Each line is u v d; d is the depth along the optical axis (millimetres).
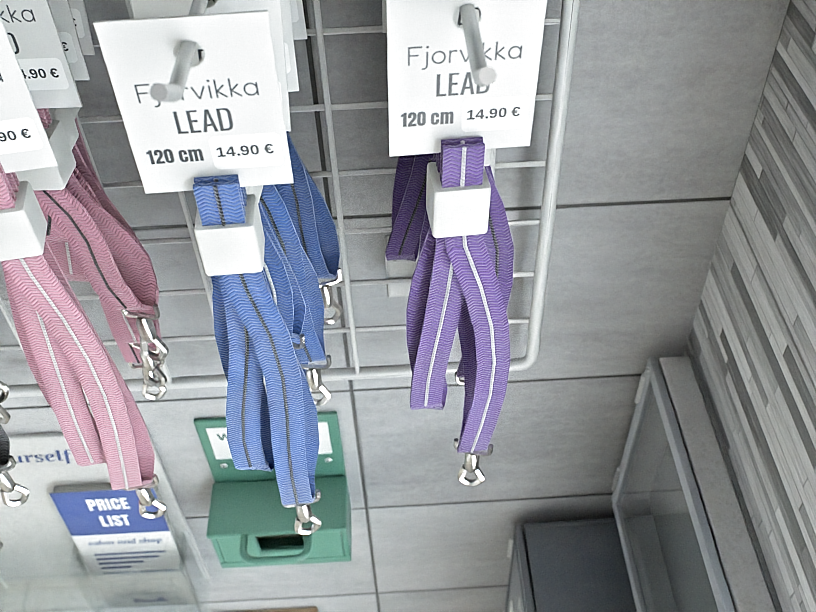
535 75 360
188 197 608
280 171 365
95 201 468
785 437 561
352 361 745
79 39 449
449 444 842
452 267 426
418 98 360
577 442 851
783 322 555
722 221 650
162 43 318
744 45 543
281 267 441
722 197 633
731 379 650
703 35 537
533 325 669
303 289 494
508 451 856
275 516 829
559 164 559
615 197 628
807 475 532
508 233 471
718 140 596
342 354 738
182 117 342
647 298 707
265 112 343
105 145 573
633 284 694
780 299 558
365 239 645
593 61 547
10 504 594
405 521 943
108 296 485
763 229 578
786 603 571
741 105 576
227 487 852
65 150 437
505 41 347
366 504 914
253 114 343
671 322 730
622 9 522
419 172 517
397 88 355
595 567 885
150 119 341
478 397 493
